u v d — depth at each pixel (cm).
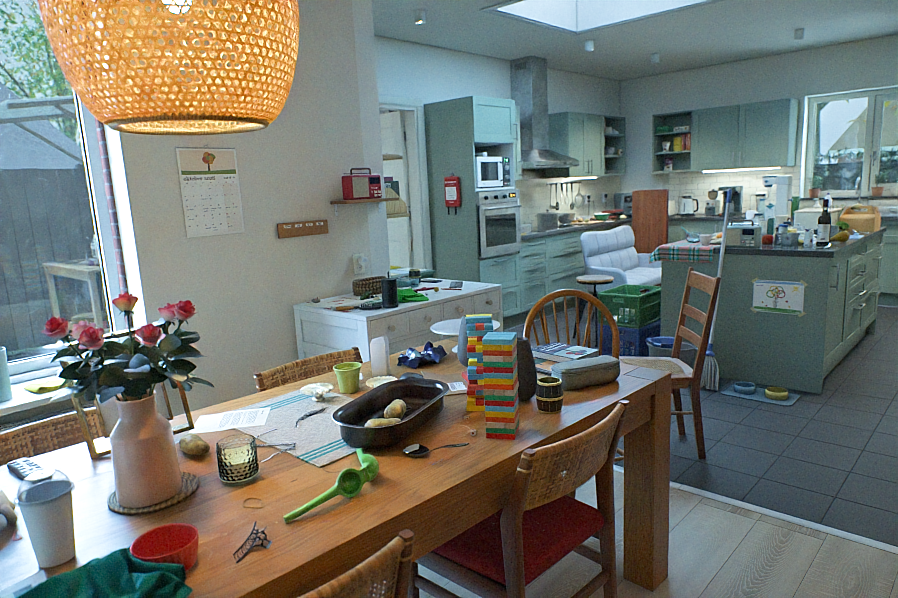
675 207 805.1
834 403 373.8
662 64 726.1
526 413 175.7
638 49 634.3
